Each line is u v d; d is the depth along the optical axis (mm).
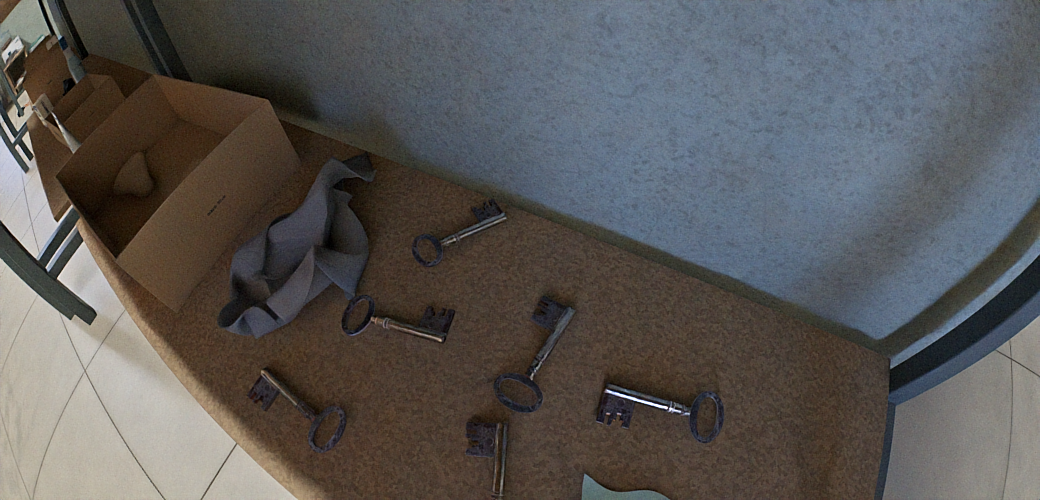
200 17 603
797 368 405
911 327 377
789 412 377
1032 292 183
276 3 487
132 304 464
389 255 509
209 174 458
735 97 317
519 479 357
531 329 448
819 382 393
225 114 598
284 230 463
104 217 565
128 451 500
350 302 462
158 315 455
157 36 618
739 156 357
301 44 535
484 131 503
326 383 412
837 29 230
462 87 462
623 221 507
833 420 365
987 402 488
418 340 442
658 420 385
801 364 407
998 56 154
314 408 395
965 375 536
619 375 414
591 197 502
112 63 1037
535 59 387
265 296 451
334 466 360
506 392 408
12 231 838
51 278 526
